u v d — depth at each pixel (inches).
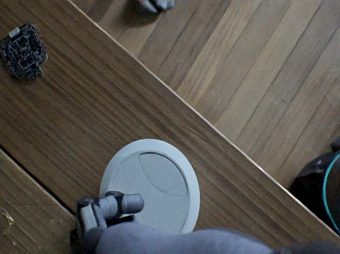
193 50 41.74
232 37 41.57
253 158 41.15
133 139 12.51
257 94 41.29
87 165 12.56
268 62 41.32
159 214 11.33
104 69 12.61
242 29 41.54
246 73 41.41
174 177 11.33
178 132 12.45
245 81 41.38
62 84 12.67
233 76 41.47
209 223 12.33
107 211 7.22
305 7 41.27
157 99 12.50
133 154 11.41
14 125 12.71
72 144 12.60
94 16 42.35
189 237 4.77
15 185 12.67
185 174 11.32
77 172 12.57
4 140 12.71
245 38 41.50
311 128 40.94
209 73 41.59
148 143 11.45
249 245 4.46
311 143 40.90
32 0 12.78
